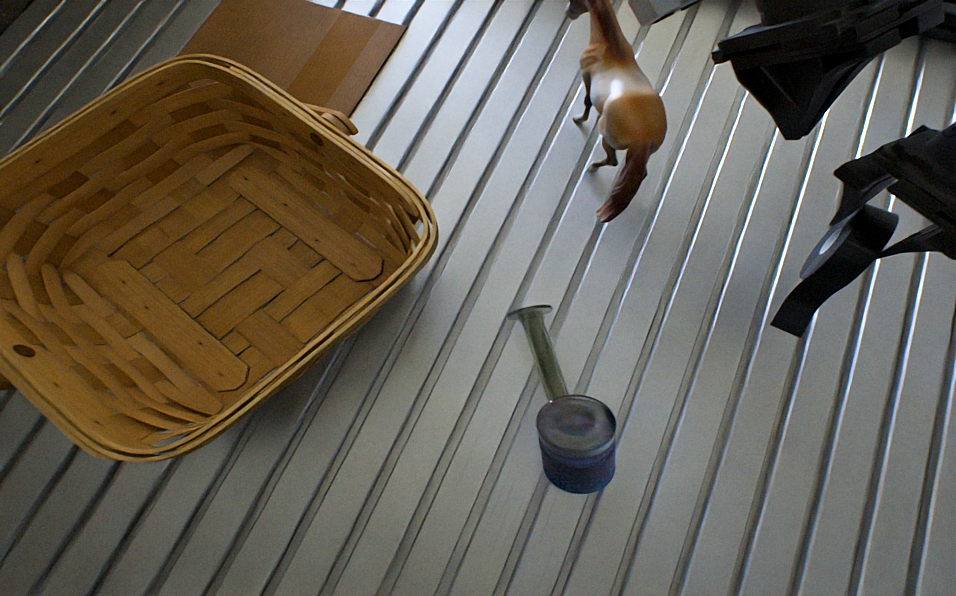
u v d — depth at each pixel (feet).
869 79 2.046
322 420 1.592
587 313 1.700
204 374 1.614
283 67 2.016
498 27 2.092
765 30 1.099
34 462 1.556
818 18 0.996
